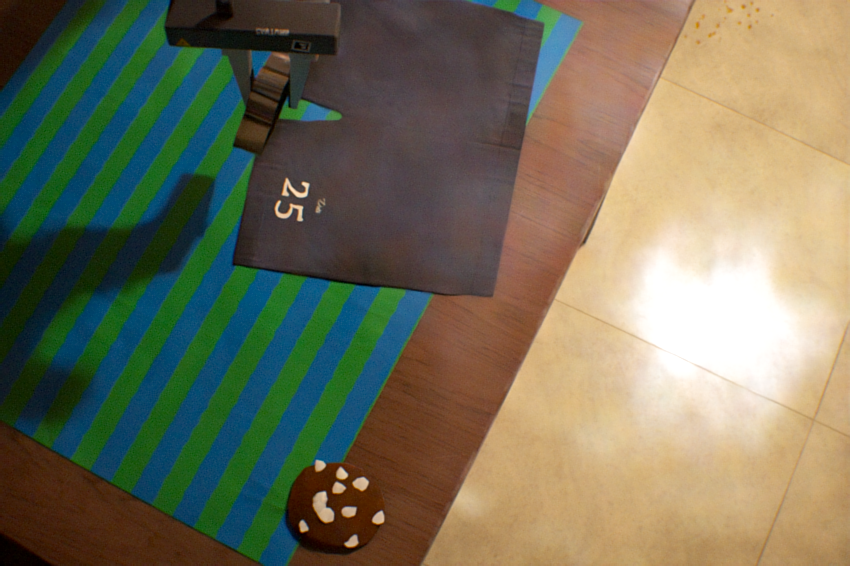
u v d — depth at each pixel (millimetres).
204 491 995
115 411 1020
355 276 1070
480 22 1177
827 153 1994
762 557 1727
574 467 1777
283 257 1076
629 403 1817
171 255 1077
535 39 1171
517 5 1189
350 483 989
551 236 1093
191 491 995
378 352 1046
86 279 1066
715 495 1763
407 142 1123
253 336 1049
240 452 1009
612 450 1788
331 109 1138
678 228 1931
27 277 1065
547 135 1133
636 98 1152
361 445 1015
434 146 1122
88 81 1146
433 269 1075
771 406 1818
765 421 1809
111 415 1018
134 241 1081
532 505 1753
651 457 1784
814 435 1801
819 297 1890
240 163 1114
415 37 1169
